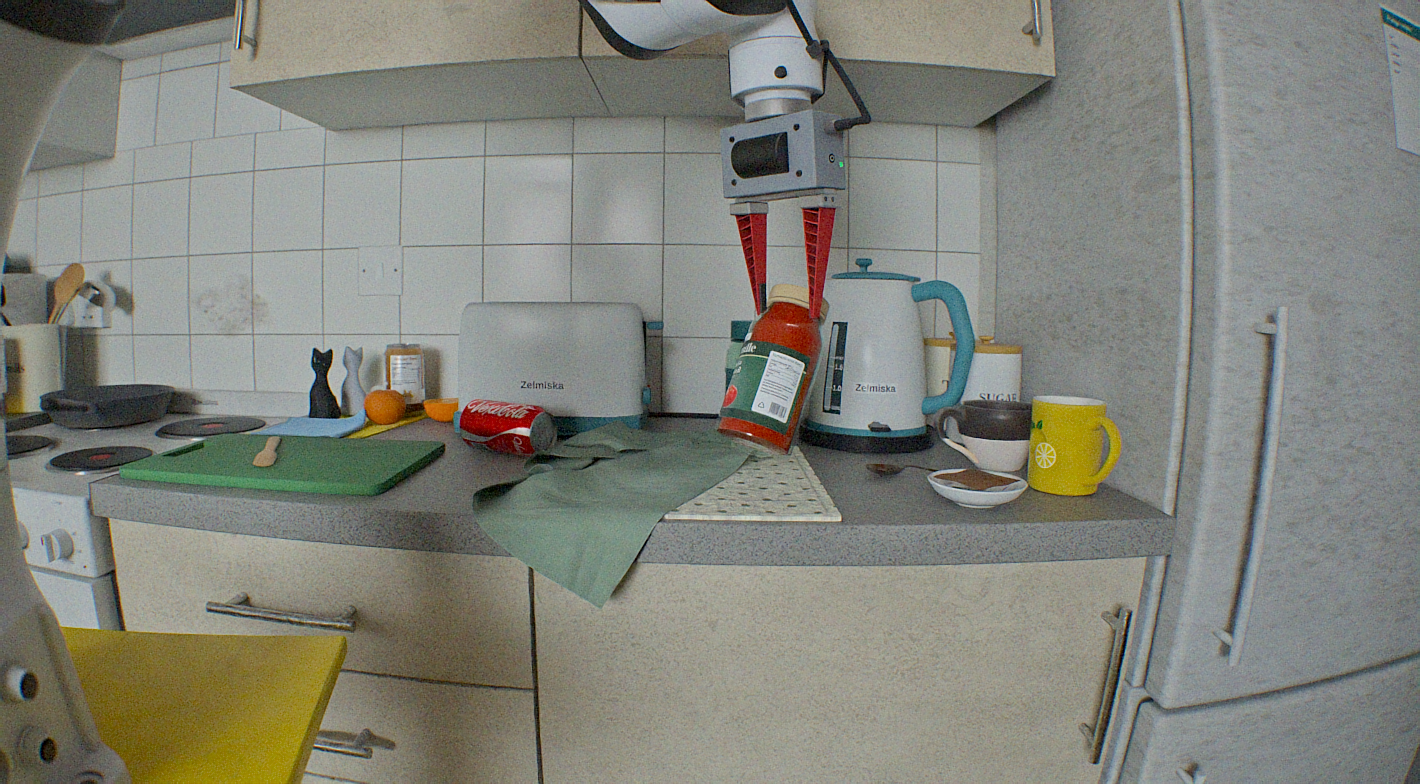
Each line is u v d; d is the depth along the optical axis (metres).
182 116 1.221
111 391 1.204
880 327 0.933
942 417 0.827
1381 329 0.559
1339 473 0.577
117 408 1.035
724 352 1.210
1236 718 0.609
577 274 1.211
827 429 0.969
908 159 1.160
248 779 0.274
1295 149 0.549
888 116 1.113
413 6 0.864
